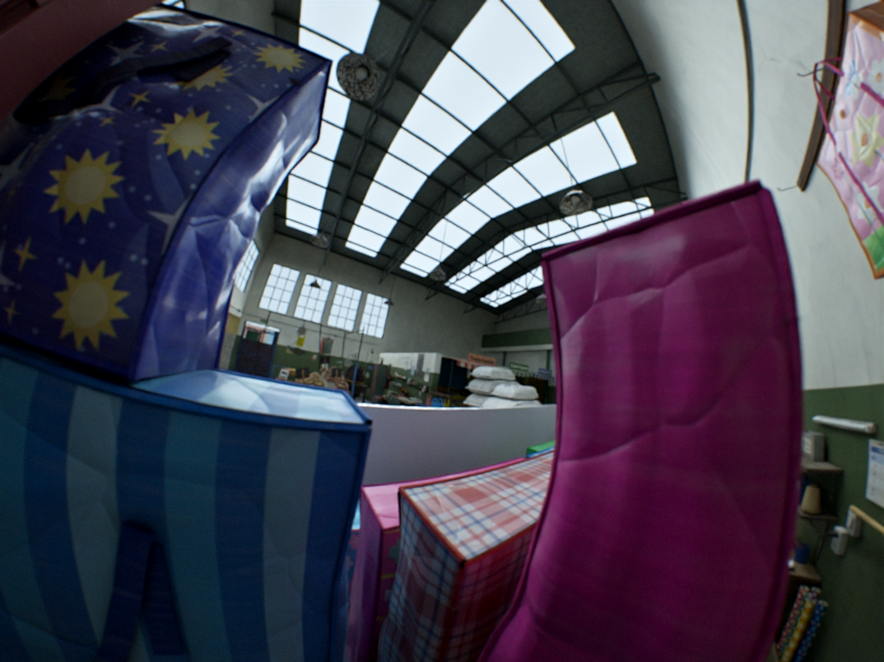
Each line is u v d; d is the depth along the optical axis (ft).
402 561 0.560
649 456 0.202
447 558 0.426
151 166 0.188
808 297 1.786
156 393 0.210
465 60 8.805
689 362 0.193
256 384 0.459
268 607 0.207
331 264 32.199
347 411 0.475
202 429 0.237
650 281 0.265
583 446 0.283
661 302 0.243
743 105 1.823
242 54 0.268
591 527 0.221
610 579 0.166
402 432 2.477
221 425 0.259
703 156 5.189
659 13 2.204
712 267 0.192
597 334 0.326
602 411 0.282
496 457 3.520
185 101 0.208
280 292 27.480
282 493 0.294
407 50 8.308
